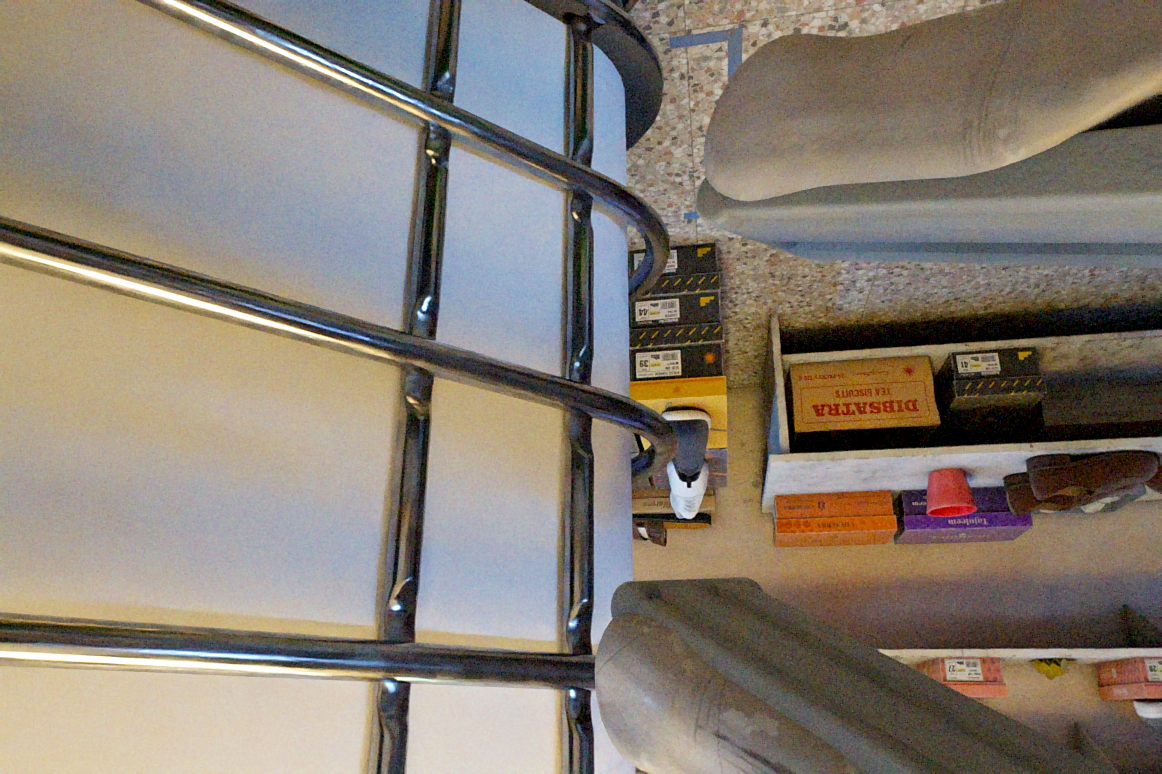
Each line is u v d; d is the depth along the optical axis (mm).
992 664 1918
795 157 53
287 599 505
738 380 2461
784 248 65
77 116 514
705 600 63
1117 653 1864
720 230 1722
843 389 1988
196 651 435
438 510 581
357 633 523
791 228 57
